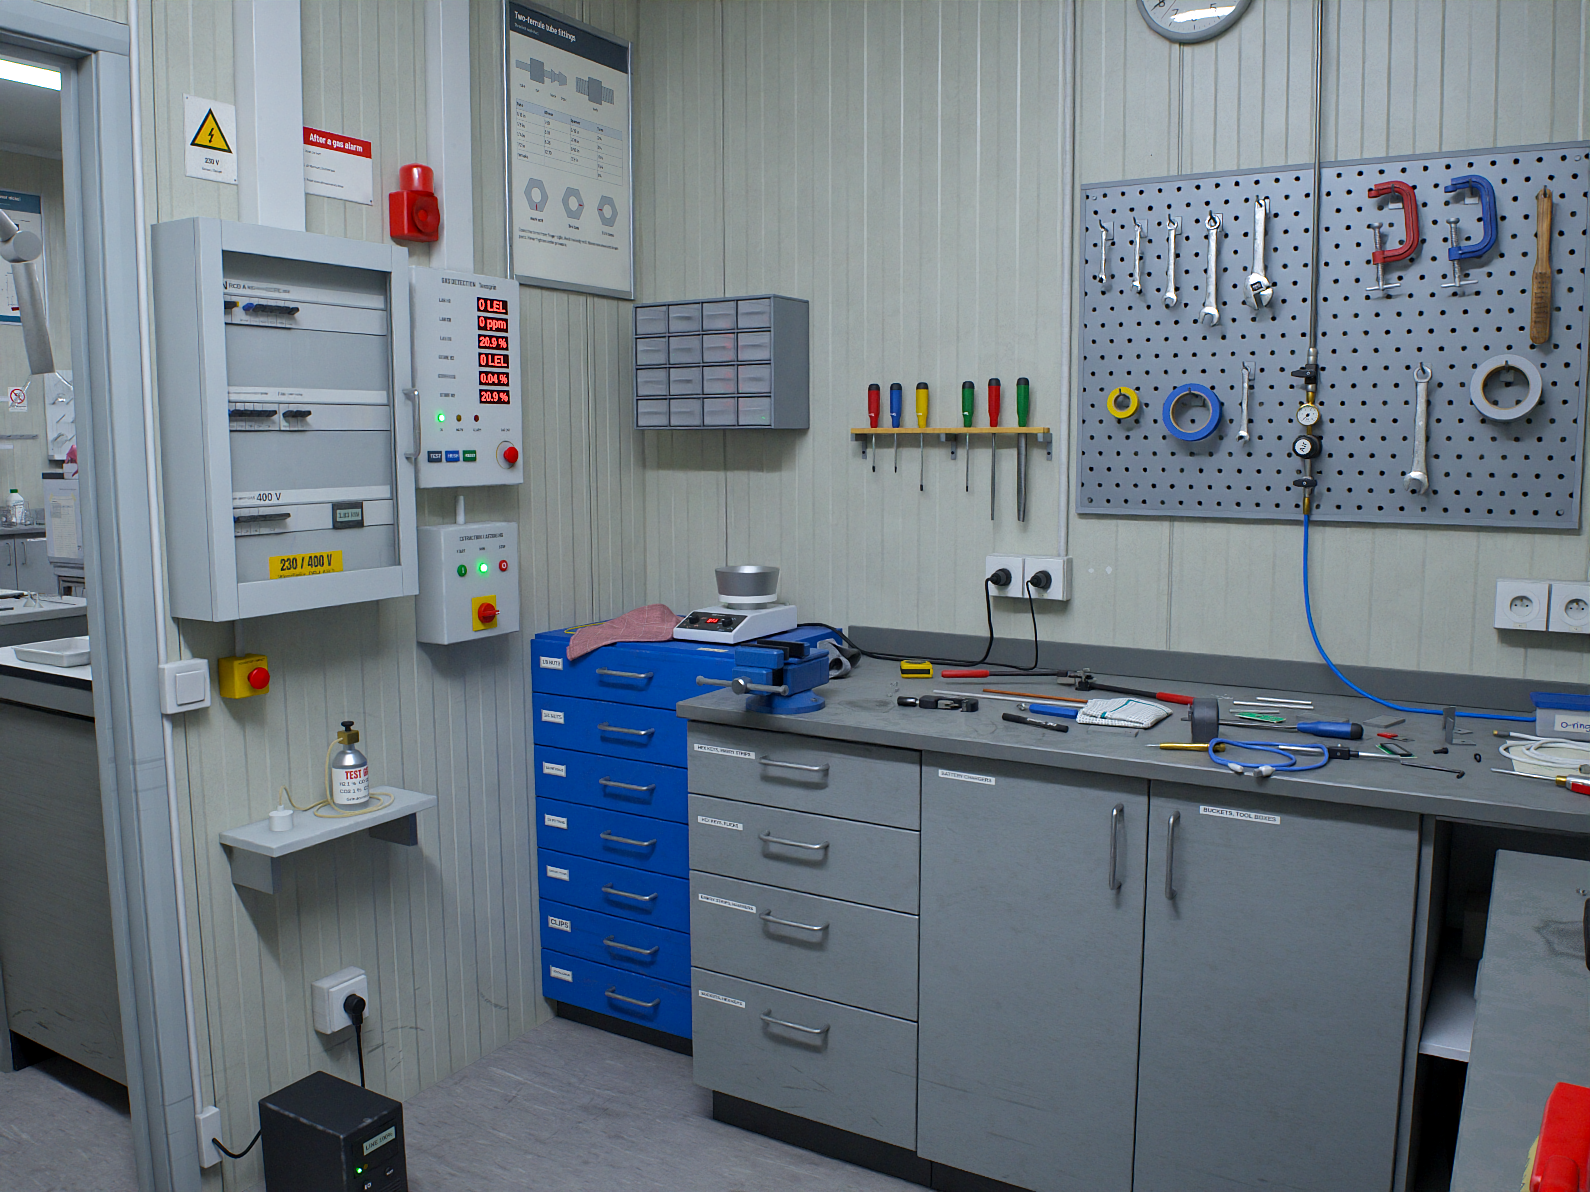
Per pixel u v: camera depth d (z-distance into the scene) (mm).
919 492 2881
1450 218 2221
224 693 2226
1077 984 2089
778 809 2358
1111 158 2581
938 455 2847
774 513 3082
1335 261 2367
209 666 2216
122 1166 2389
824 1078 2367
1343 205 2349
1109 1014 2066
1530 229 2195
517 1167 2420
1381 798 1790
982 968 2176
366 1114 2196
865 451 2935
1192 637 2601
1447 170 2253
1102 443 2634
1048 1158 2148
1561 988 1235
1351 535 2423
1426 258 2287
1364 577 2419
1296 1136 1928
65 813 2506
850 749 2264
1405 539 2375
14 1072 2743
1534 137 2193
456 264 2598
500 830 2879
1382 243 2340
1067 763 2028
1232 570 2546
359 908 2537
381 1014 2600
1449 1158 2168
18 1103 2610
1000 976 2160
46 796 2538
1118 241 2573
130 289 2031
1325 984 1884
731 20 3001
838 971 2326
